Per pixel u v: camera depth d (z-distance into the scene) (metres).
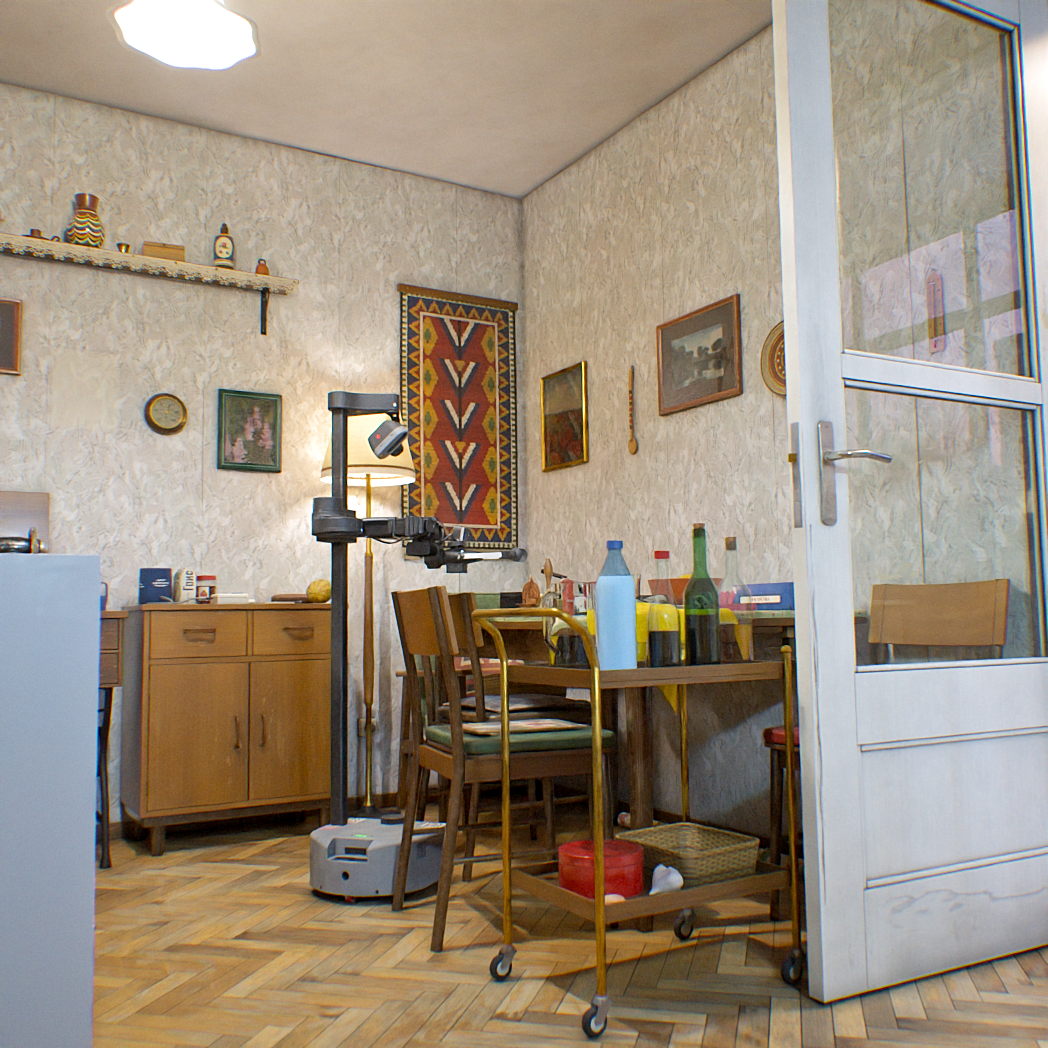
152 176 3.787
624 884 1.975
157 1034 1.850
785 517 3.143
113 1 3.097
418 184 4.352
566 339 4.255
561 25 3.260
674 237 3.658
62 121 3.642
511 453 4.469
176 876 2.998
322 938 2.394
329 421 4.061
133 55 3.395
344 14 3.183
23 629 1.648
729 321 3.372
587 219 4.148
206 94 3.652
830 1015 1.892
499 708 3.019
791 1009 1.923
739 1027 1.843
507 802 2.137
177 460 3.749
